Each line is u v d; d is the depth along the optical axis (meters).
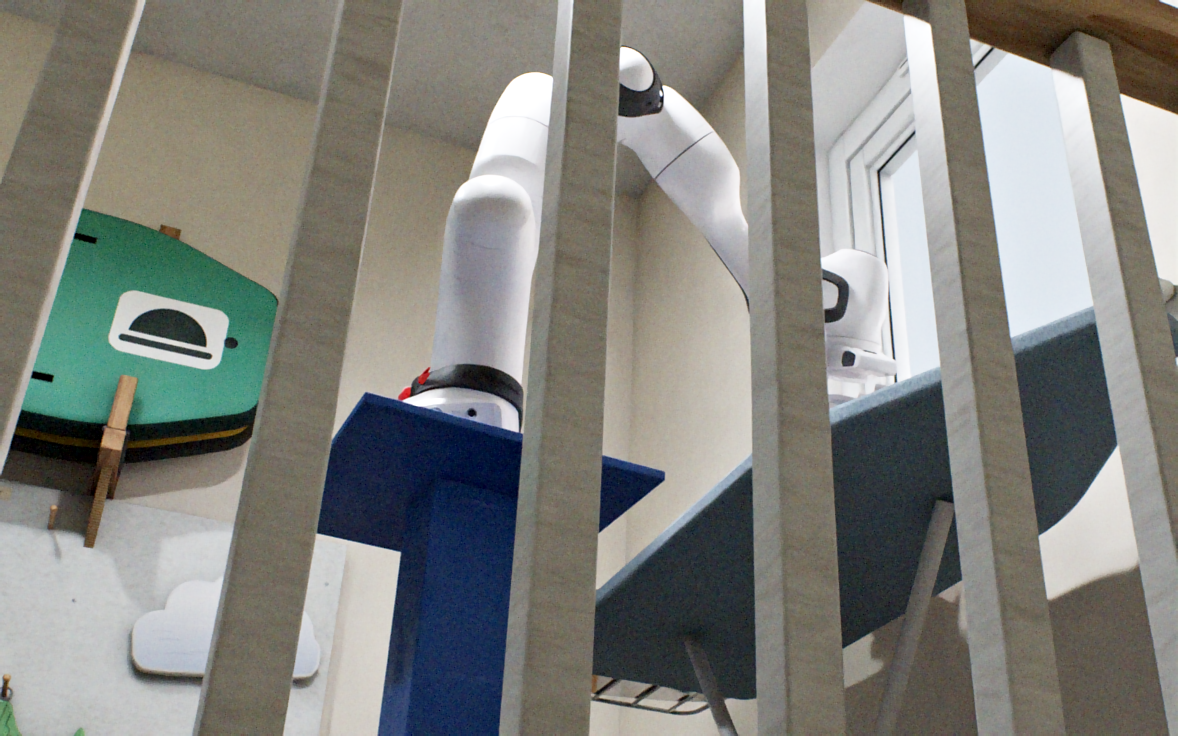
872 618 1.792
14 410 0.543
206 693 0.517
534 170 1.708
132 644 2.418
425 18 2.972
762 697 0.636
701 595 1.746
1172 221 1.553
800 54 0.833
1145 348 0.830
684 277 3.027
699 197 1.888
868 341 1.888
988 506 0.719
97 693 2.380
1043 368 1.236
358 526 1.572
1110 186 0.895
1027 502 0.730
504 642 1.399
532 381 0.666
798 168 0.784
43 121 0.603
